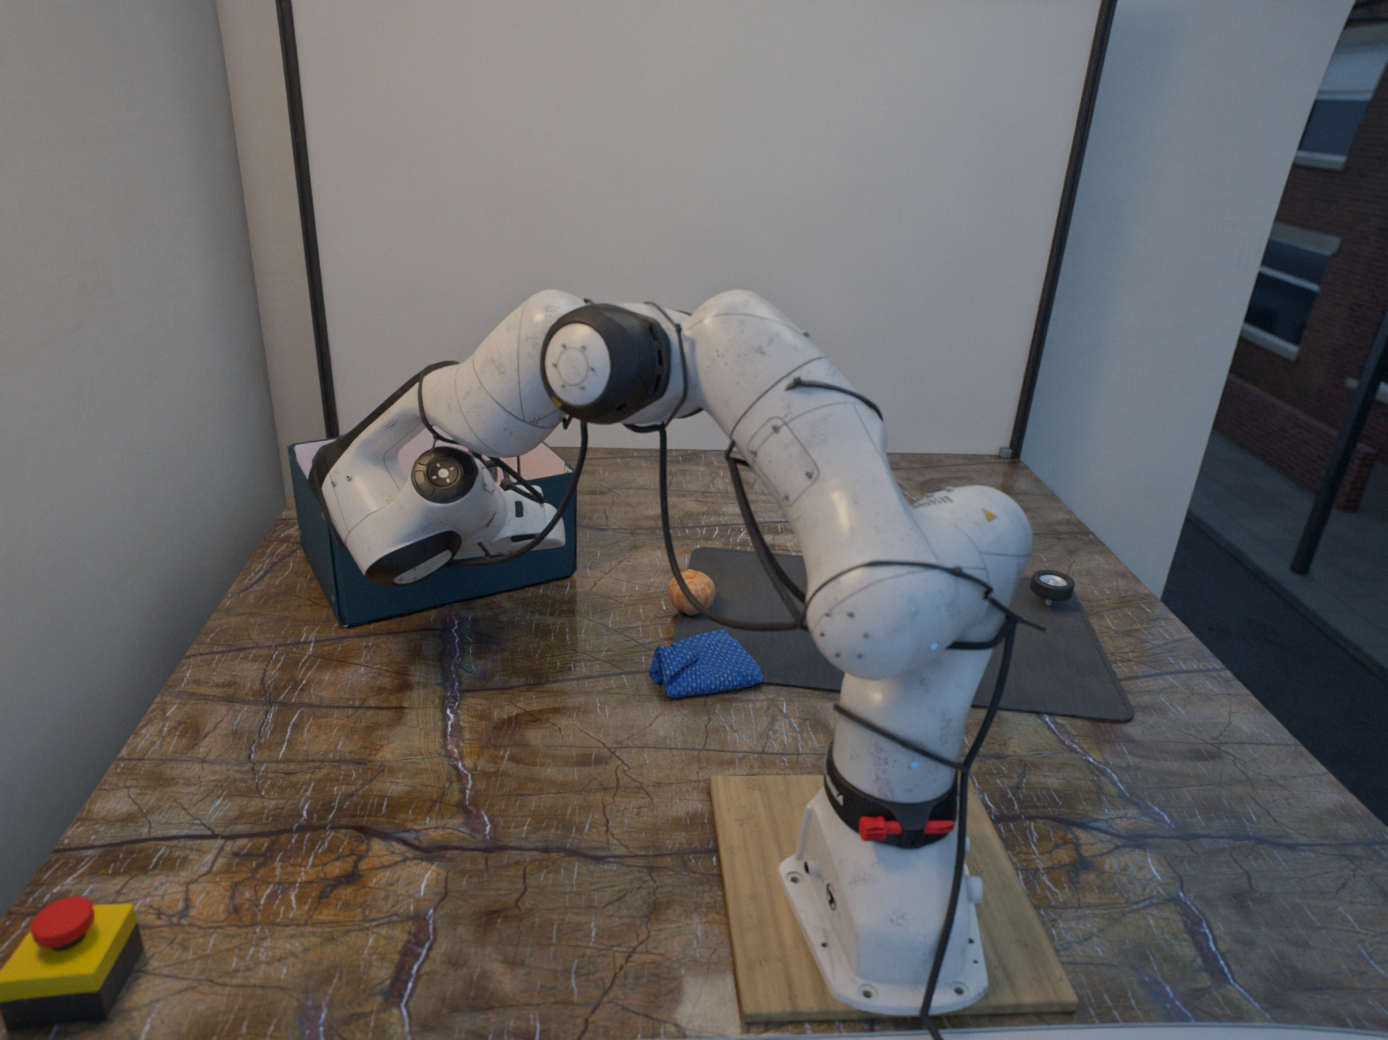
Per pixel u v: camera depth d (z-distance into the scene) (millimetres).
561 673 1259
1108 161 1912
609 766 1102
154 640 1486
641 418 888
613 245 1790
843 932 858
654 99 1688
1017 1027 831
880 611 705
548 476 1386
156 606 1492
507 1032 803
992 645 809
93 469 1300
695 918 918
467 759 1102
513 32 1627
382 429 1070
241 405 1836
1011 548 806
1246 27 1825
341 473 1094
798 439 792
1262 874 1002
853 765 857
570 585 1462
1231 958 906
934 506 807
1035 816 1064
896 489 767
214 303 1701
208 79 1659
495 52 1638
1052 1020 837
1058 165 1784
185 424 1589
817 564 758
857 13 1651
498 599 1416
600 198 1753
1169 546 2311
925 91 1713
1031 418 2142
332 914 901
